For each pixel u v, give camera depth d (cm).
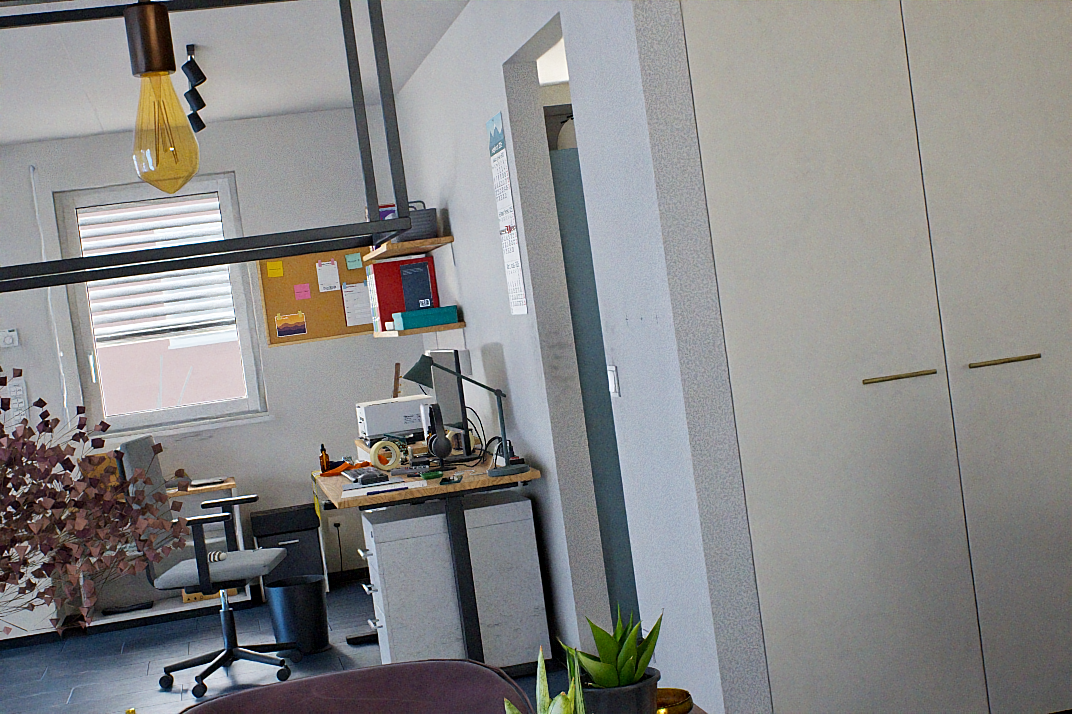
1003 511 419.3
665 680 459.5
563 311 568.3
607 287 462.1
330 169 855.9
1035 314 420.6
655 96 400.9
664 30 401.2
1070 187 422.1
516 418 630.0
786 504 408.3
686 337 402.9
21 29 547.5
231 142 846.2
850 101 410.6
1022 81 419.3
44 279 167.4
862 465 412.0
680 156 402.3
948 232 415.8
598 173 454.2
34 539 152.7
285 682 247.1
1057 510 422.2
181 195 851.6
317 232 148.7
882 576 413.3
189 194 852.5
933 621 416.0
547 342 567.3
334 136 856.2
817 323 409.4
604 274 463.4
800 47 408.0
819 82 409.0
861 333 411.6
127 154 836.4
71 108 733.4
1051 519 421.9
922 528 415.2
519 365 608.8
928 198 414.7
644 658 197.2
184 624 795.5
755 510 406.8
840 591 411.2
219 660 641.2
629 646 195.1
